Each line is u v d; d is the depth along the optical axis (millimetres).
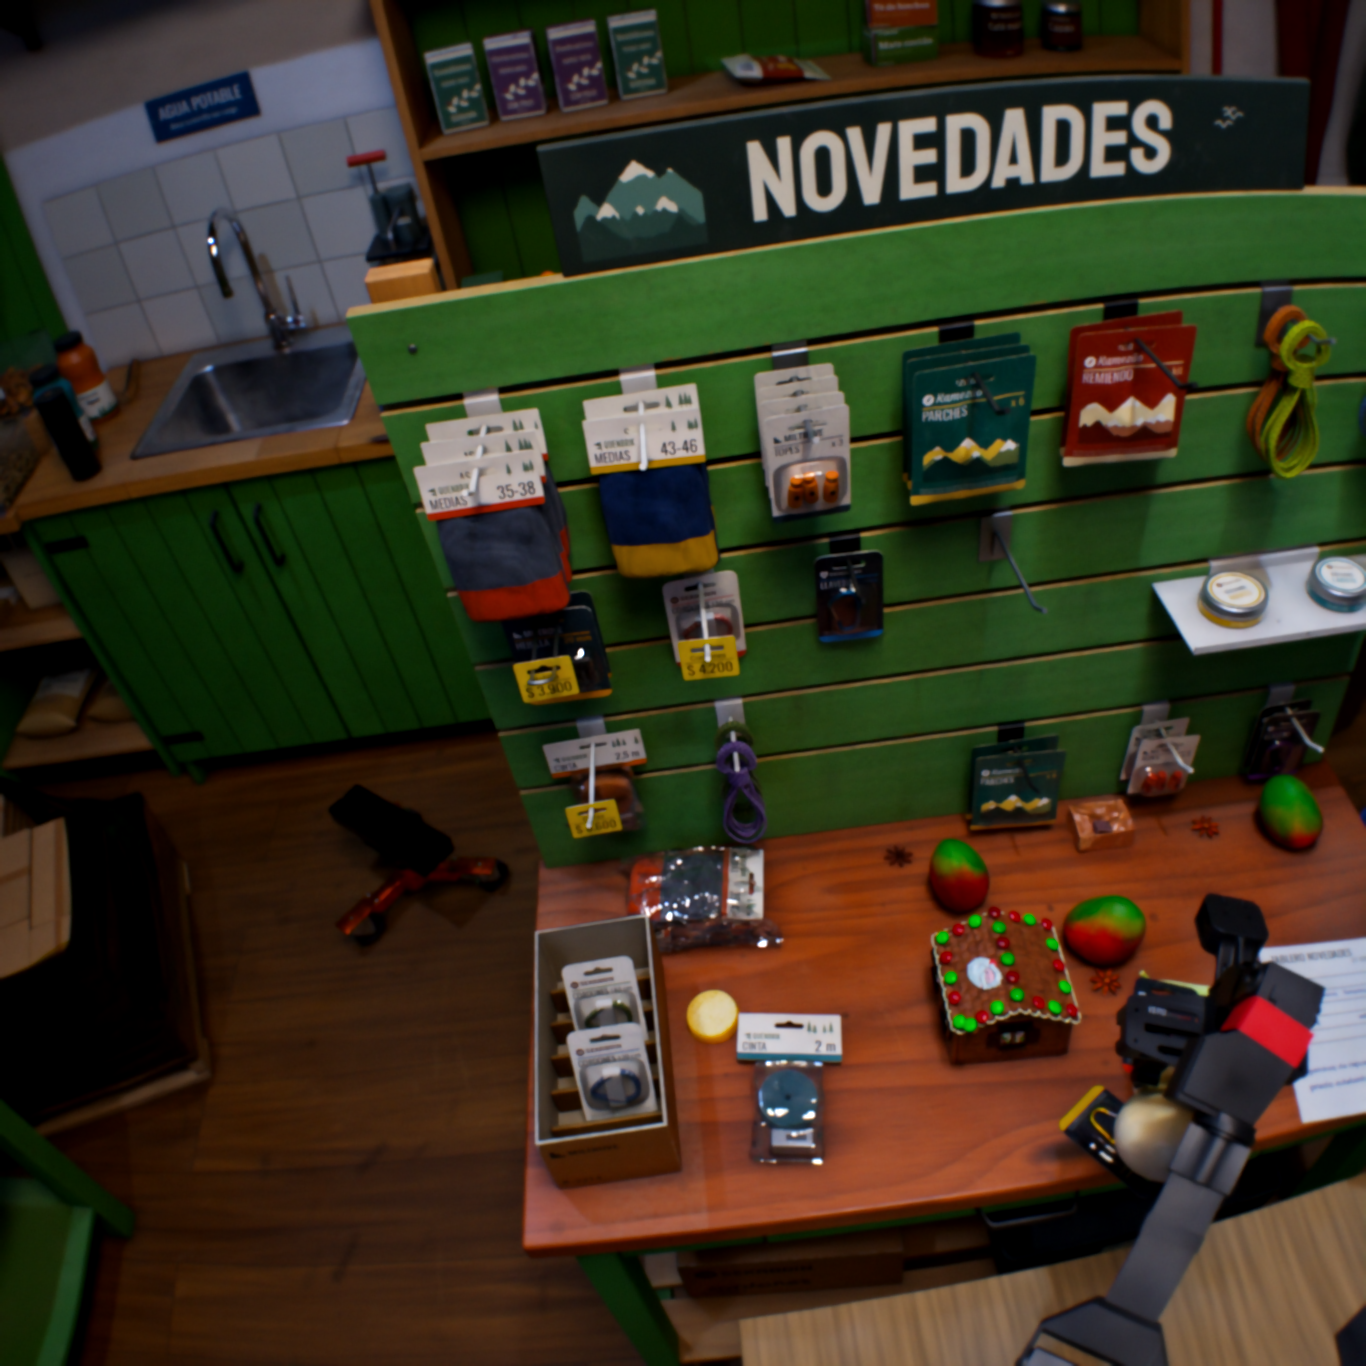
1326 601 1033
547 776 1244
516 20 2105
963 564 1072
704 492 916
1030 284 881
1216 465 1011
